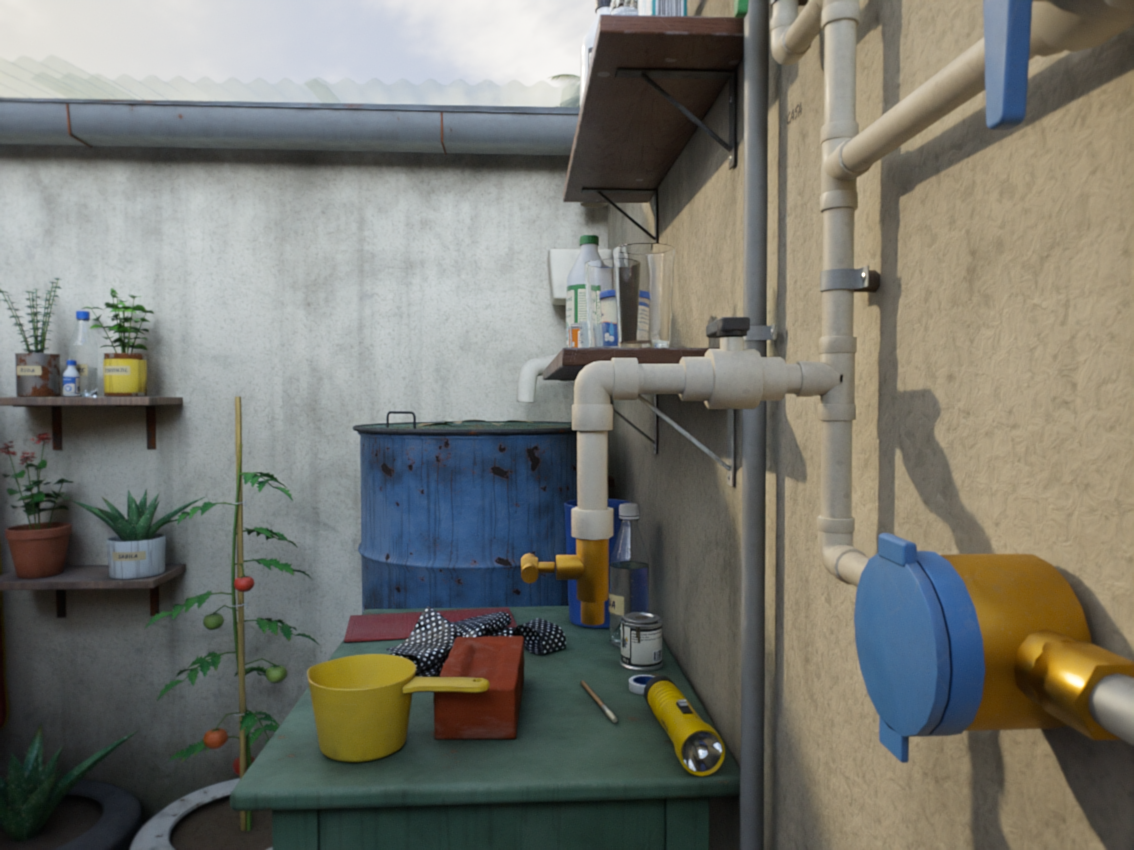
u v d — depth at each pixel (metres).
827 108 0.567
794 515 0.751
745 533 0.800
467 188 2.312
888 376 0.557
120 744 2.161
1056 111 0.382
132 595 2.300
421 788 0.860
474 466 1.698
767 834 0.838
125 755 2.315
